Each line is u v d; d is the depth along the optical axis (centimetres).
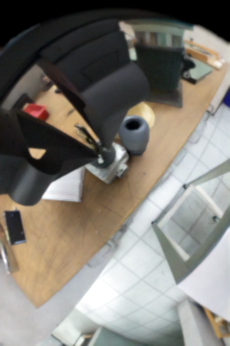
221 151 84.2
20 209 18.7
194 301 74.6
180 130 12.8
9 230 14.6
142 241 97.8
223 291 12.1
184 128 12.7
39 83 22.7
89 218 14.7
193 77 10.7
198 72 10.3
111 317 94.6
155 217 97.2
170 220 93.8
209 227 83.5
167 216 75.7
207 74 10.9
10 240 14.1
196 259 17.6
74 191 14.7
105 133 5.5
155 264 92.7
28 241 17.5
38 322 13.8
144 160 13.7
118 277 99.2
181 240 89.5
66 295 31.4
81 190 15.1
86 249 14.4
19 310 13.0
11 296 15.0
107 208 14.2
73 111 17.6
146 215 99.2
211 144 87.7
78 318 104.2
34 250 16.9
